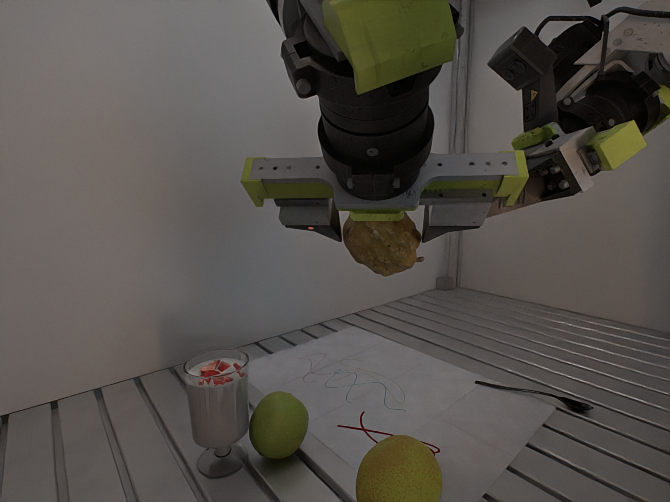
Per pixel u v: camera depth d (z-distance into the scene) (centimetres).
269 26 65.3
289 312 76.2
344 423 46.2
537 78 31.4
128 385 54.9
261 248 69.9
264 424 38.1
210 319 64.7
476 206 23.0
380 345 70.2
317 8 14.6
